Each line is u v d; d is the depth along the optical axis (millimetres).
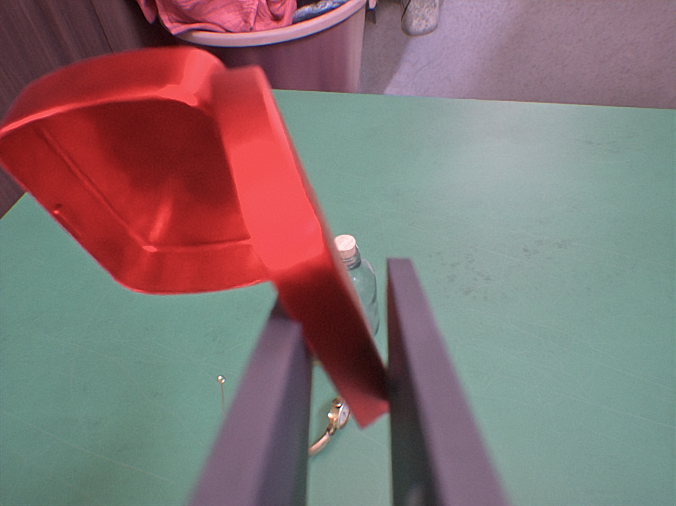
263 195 66
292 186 67
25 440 409
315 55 989
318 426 393
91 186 131
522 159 572
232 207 135
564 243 488
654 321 424
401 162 589
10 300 508
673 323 421
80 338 469
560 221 507
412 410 57
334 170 591
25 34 821
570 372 402
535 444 369
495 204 531
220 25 936
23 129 113
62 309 494
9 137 109
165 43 1164
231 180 128
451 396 52
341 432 388
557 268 469
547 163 564
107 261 134
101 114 115
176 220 140
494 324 437
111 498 372
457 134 613
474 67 1342
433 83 1403
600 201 519
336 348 77
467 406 50
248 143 71
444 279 473
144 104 112
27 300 506
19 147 112
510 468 360
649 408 378
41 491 381
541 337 425
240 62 973
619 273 459
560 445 367
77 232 124
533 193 536
